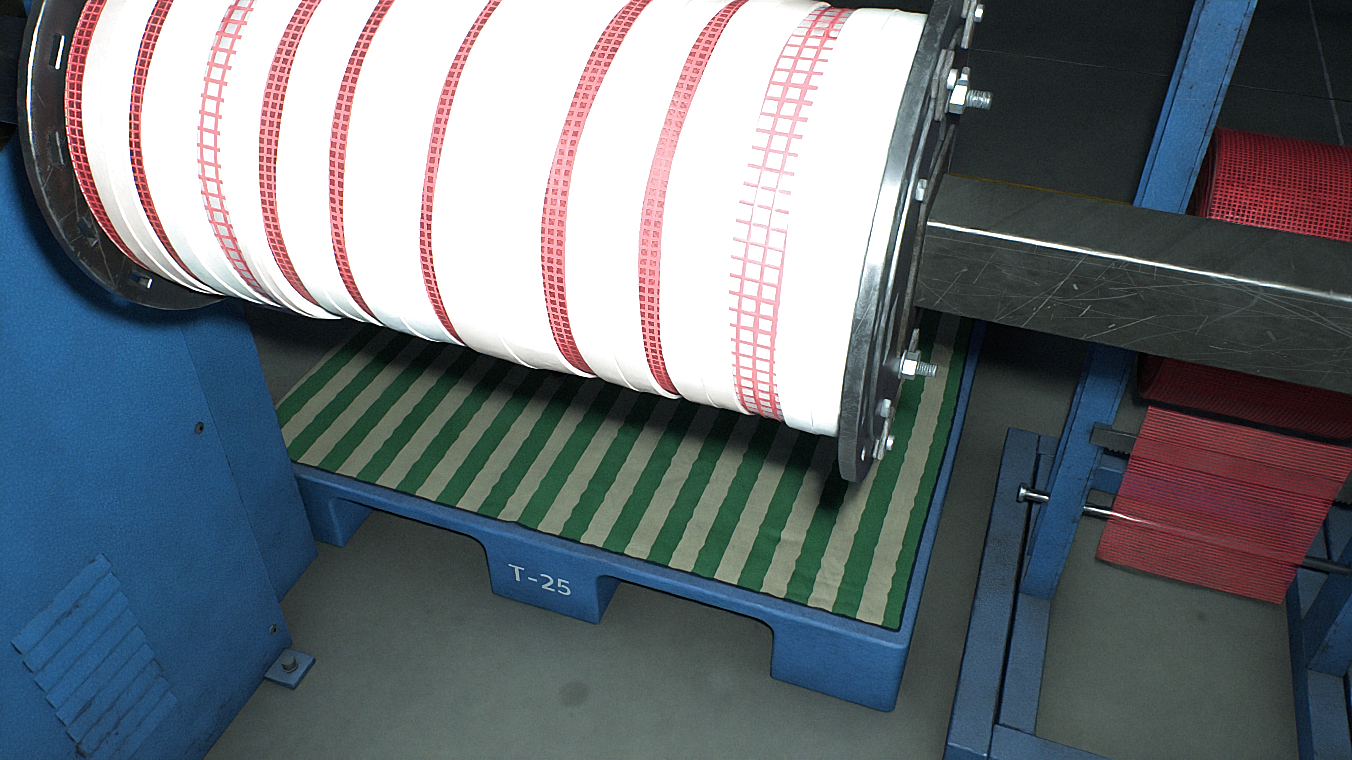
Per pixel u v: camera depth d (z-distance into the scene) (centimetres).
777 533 147.8
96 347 105.9
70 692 111.8
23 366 98.3
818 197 45.4
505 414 166.5
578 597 150.4
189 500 123.7
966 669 141.7
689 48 48.6
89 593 112.2
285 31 53.3
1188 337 49.8
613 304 50.0
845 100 45.9
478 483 155.0
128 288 63.2
